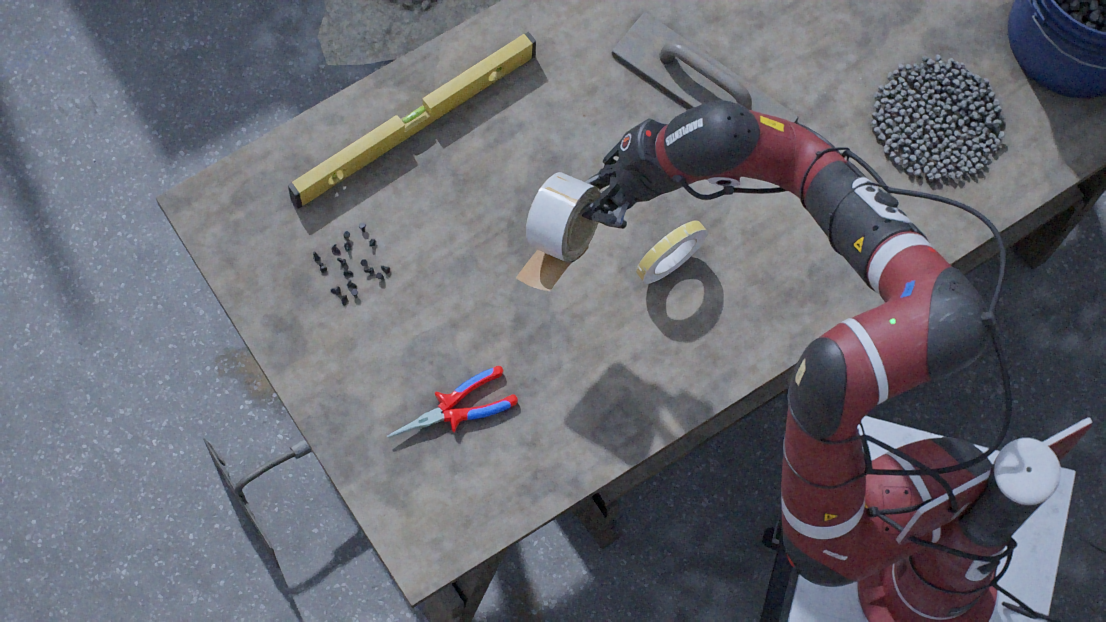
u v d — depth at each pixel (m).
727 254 3.141
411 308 3.094
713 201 3.172
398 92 3.220
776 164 2.653
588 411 3.046
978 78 3.234
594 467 3.016
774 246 3.149
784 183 2.684
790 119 3.210
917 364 2.353
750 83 3.232
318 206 3.148
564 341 3.083
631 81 3.240
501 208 3.156
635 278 3.123
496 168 3.179
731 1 3.297
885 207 2.527
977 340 2.363
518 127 3.205
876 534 2.650
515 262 3.126
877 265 2.475
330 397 3.040
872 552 2.656
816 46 3.273
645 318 3.100
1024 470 2.445
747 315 3.107
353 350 3.067
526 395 3.051
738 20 3.285
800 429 2.427
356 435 3.021
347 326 3.080
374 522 2.976
